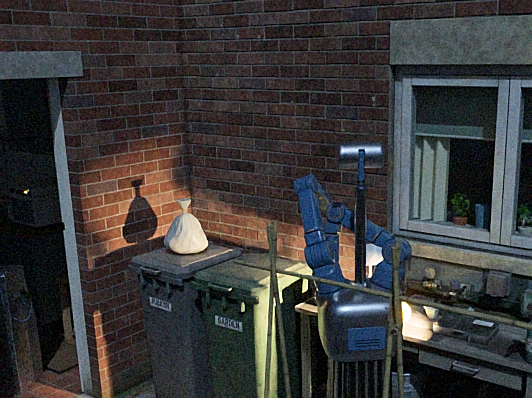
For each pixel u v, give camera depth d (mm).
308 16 3812
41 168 5704
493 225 3485
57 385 4567
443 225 3664
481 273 3511
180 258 4010
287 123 4065
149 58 4248
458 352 3078
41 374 4717
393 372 3741
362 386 2965
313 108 3929
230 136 4367
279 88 4040
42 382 4612
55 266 5228
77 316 4290
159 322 4104
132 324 4449
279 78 4030
